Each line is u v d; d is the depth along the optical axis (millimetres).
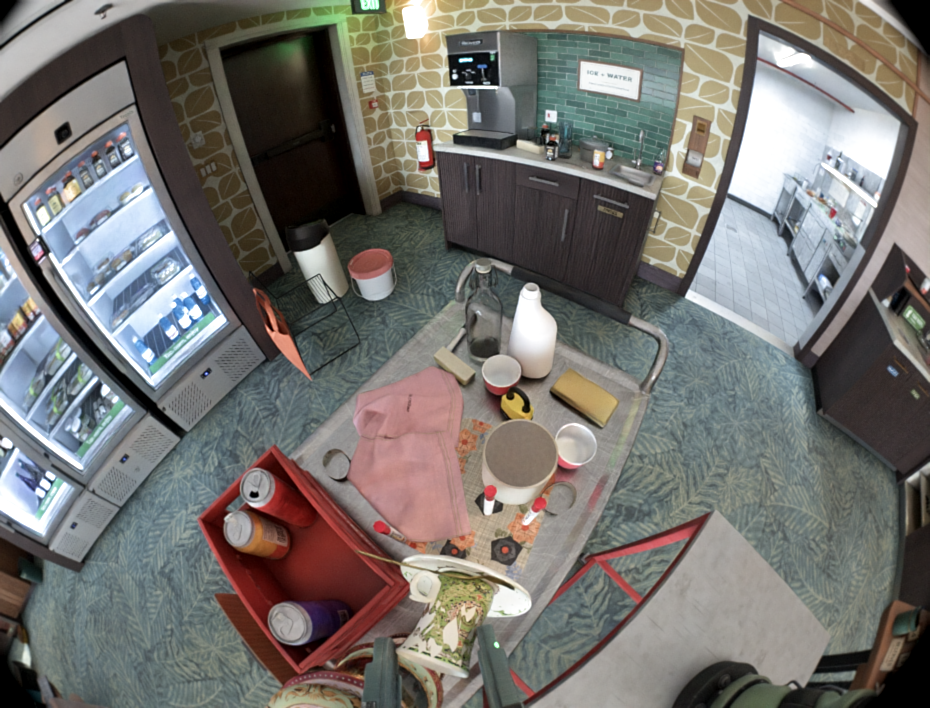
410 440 520
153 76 600
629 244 1612
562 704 232
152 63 554
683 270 1982
